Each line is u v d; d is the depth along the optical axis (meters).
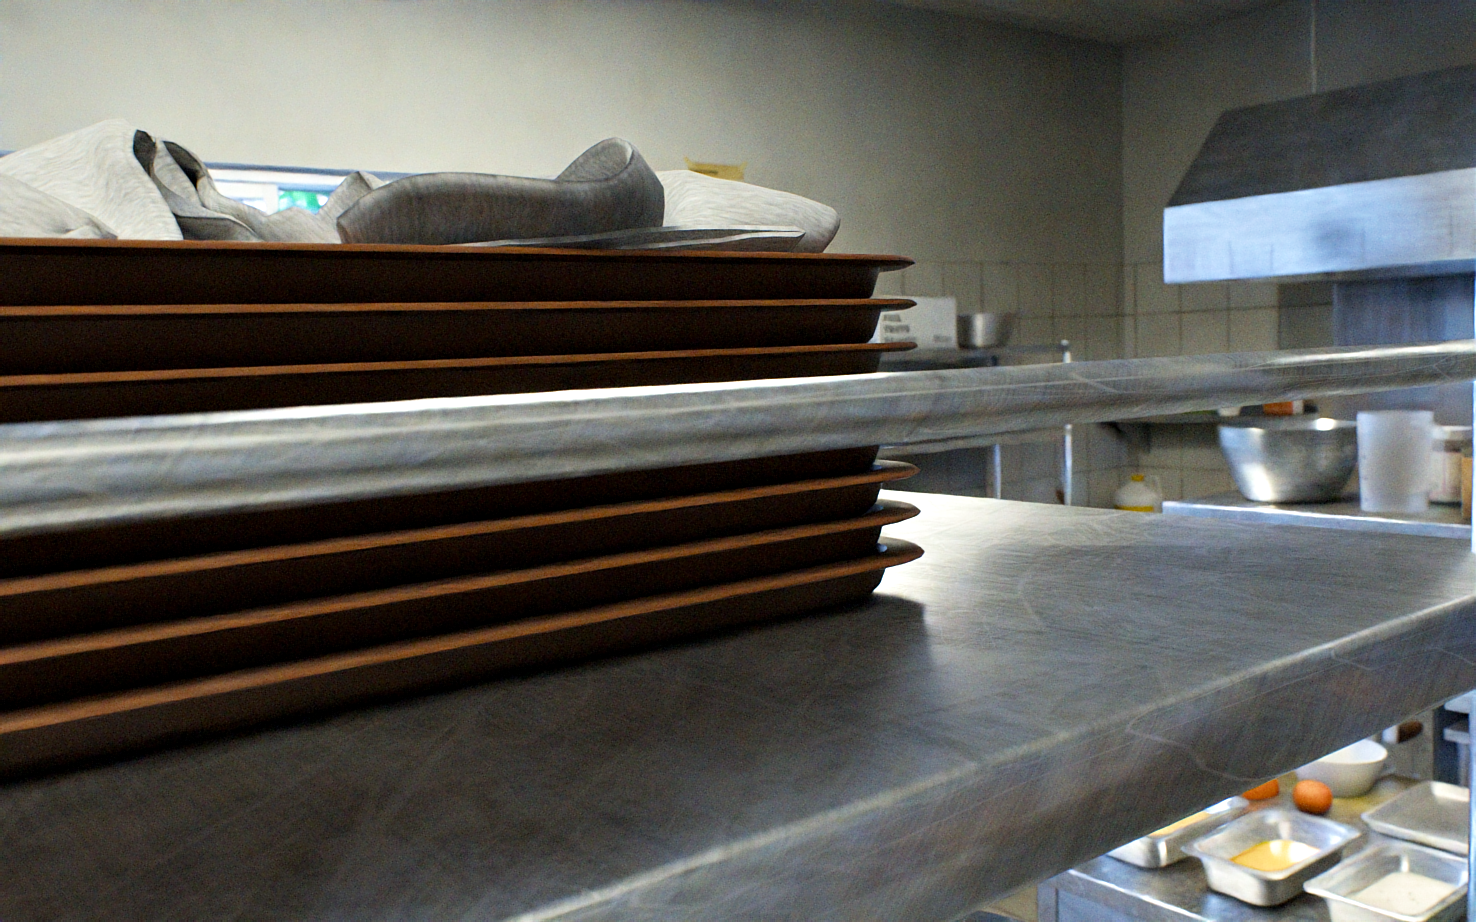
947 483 4.510
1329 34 4.355
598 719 0.336
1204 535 0.600
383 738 0.326
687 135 3.754
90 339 0.306
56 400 0.302
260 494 0.200
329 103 3.102
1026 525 0.657
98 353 0.308
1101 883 1.975
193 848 0.256
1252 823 2.035
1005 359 4.668
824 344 0.455
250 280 0.329
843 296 0.458
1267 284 4.610
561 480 0.388
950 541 0.614
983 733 0.310
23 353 0.298
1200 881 1.962
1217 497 2.149
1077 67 4.840
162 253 0.305
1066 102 4.810
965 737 0.307
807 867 0.256
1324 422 2.149
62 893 0.236
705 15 3.773
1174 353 4.934
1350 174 3.402
